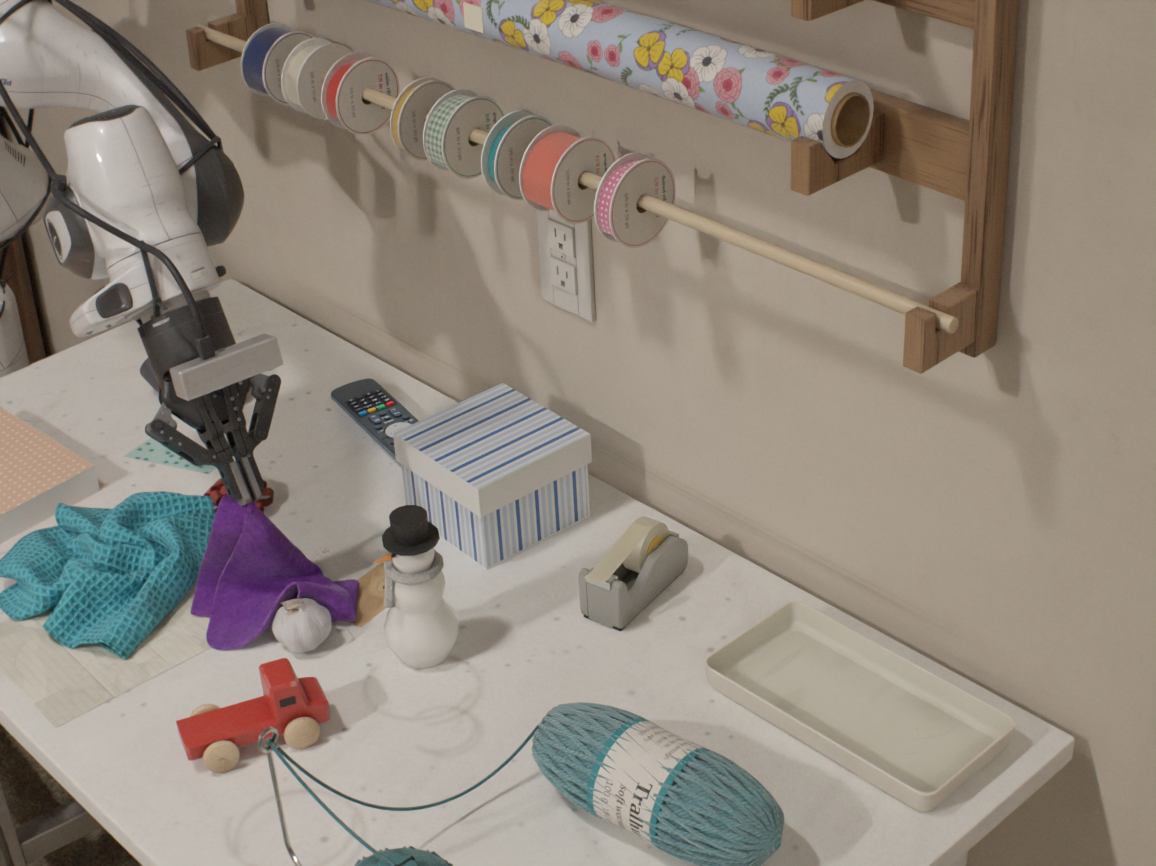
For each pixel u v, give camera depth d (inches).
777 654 60.43
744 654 60.29
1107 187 48.09
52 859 95.28
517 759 56.80
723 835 50.40
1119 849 57.55
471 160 63.68
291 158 78.95
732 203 59.43
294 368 78.44
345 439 73.33
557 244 66.71
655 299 64.32
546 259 67.72
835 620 60.41
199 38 73.75
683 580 64.35
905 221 54.11
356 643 62.11
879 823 53.58
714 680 58.75
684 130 59.73
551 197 59.12
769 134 52.50
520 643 61.75
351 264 78.66
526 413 67.53
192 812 55.21
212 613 63.27
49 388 78.00
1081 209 49.04
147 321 60.28
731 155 58.56
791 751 56.51
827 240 56.87
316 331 81.18
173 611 63.98
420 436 66.50
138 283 59.14
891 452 58.48
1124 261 48.64
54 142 97.01
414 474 66.95
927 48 50.82
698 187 60.34
